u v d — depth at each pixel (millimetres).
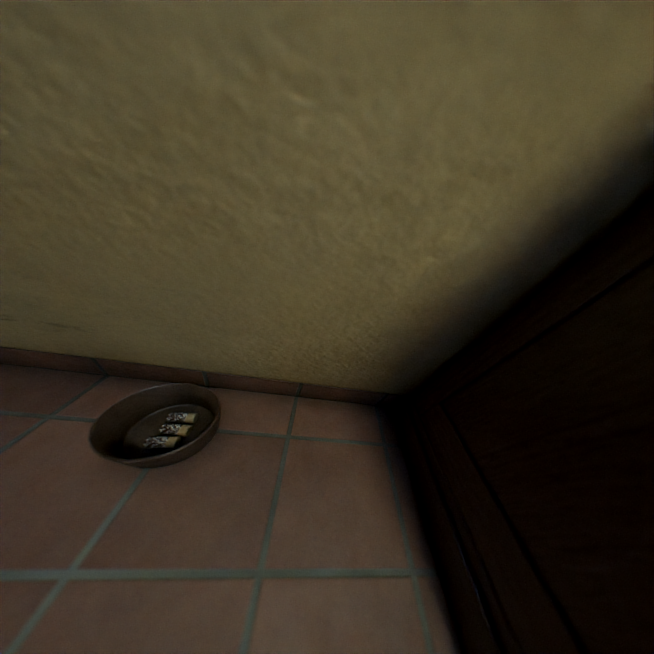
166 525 270
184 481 314
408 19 135
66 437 331
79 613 206
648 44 141
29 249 250
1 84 157
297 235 234
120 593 220
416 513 340
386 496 352
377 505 338
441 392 381
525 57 146
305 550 276
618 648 150
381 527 314
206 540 266
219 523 282
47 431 333
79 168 193
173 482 310
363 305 303
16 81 156
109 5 133
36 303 309
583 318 218
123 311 318
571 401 210
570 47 142
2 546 230
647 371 170
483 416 296
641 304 183
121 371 430
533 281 272
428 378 440
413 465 387
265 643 212
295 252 248
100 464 310
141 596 221
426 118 167
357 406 511
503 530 232
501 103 161
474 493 274
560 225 223
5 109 167
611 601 158
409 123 169
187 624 213
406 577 274
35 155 187
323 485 347
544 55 145
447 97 159
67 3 133
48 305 311
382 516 327
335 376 439
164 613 215
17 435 320
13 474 282
